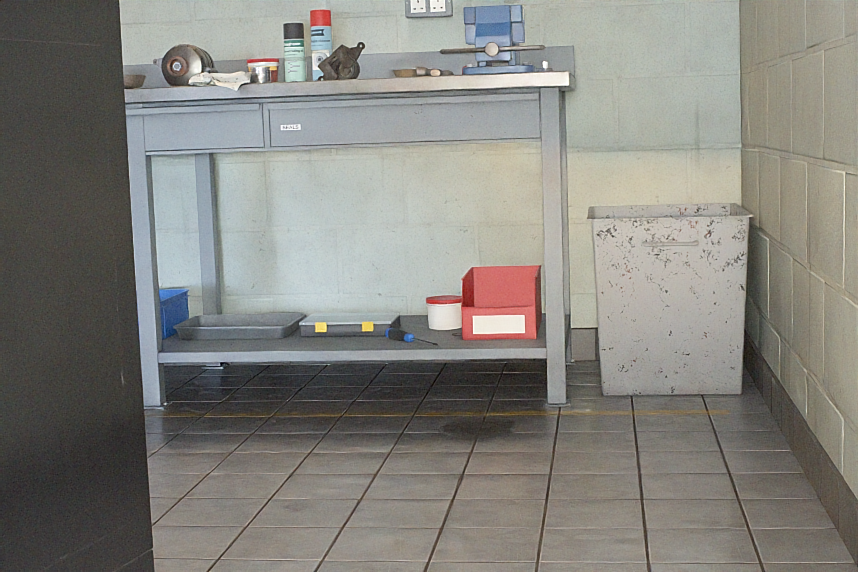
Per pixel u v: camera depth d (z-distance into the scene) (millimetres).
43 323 1534
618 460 3043
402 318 4260
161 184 4395
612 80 4166
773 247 3401
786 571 2266
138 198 3715
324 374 4222
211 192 4318
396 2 4219
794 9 2929
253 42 4295
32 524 1516
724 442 3171
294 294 4385
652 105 4159
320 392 3937
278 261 4377
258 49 4296
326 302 4374
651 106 4160
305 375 4211
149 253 3731
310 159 4322
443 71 3673
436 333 3938
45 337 1538
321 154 4313
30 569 1512
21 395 1496
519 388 3893
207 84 3730
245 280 4400
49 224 1543
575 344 4280
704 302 3658
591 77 4174
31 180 1510
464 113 3571
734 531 2495
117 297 1683
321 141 3630
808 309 2828
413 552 2446
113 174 1671
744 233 3613
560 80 3496
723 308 3654
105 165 1652
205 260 4345
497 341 3759
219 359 3749
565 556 2392
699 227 3625
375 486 2899
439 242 4301
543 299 4282
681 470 2938
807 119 2785
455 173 4266
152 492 2909
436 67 4213
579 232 4240
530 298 4117
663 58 4137
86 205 1614
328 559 2422
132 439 1718
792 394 3095
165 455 3237
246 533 2593
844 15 2339
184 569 2390
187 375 4282
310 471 3044
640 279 3670
